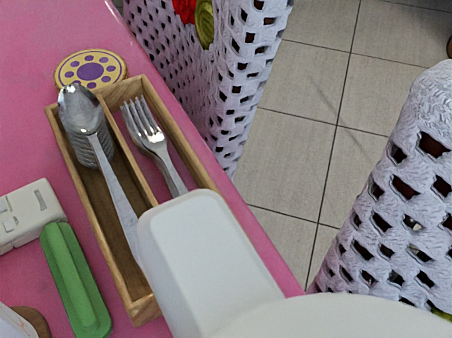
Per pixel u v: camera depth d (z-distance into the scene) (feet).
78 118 1.353
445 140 0.854
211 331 0.382
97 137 1.283
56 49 1.879
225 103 1.818
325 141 4.879
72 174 1.326
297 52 5.771
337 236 1.278
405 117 0.923
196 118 2.331
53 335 1.190
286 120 5.061
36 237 1.352
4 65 1.830
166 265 0.419
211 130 2.014
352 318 0.356
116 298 1.250
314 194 4.466
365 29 6.064
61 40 1.908
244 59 1.616
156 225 0.444
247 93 1.789
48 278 1.285
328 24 6.127
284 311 0.367
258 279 0.410
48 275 1.290
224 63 1.701
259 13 1.450
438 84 0.848
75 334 1.125
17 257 1.323
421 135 0.907
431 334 0.349
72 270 1.169
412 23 6.149
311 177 4.590
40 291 1.261
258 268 0.417
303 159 4.729
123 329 1.200
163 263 0.423
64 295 1.182
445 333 0.353
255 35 1.552
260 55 1.641
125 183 1.461
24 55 1.867
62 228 1.297
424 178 0.931
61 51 1.869
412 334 0.346
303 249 4.106
